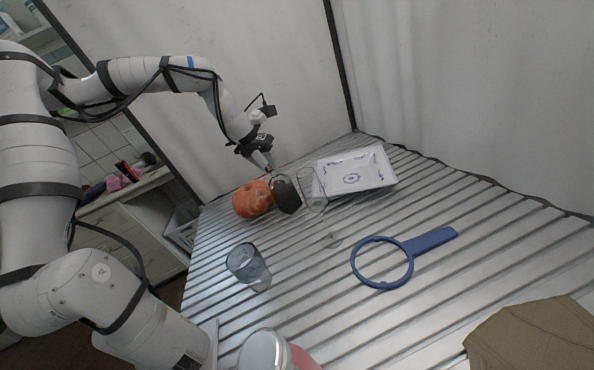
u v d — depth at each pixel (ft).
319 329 1.327
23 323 0.835
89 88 1.402
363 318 1.284
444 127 1.893
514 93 1.317
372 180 2.245
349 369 1.120
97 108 4.935
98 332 0.957
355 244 1.758
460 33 1.415
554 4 0.995
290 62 2.816
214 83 1.526
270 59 2.735
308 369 0.783
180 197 6.467
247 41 2.589
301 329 1.367
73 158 1.186
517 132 1.378
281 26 2.613
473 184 1.801
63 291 0.841
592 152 1.112
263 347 0.696
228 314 1.658
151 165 5.182
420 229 1.612
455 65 1.540
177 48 2.454
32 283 0.853
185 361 1.276
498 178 1.667
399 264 1.490
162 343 1.167
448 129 1.851
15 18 3.990
